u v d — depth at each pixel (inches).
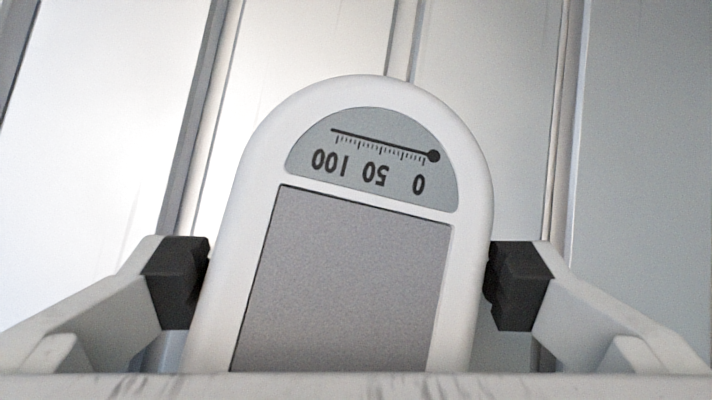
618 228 5.42
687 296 5.37
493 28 5.67
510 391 2.29
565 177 5.62
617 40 5.84
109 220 4.76
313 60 5.32
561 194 5.64
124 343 3.51
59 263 4.64
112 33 5.10
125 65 5.05
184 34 5.19
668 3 6.02
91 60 5.02
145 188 4.86
